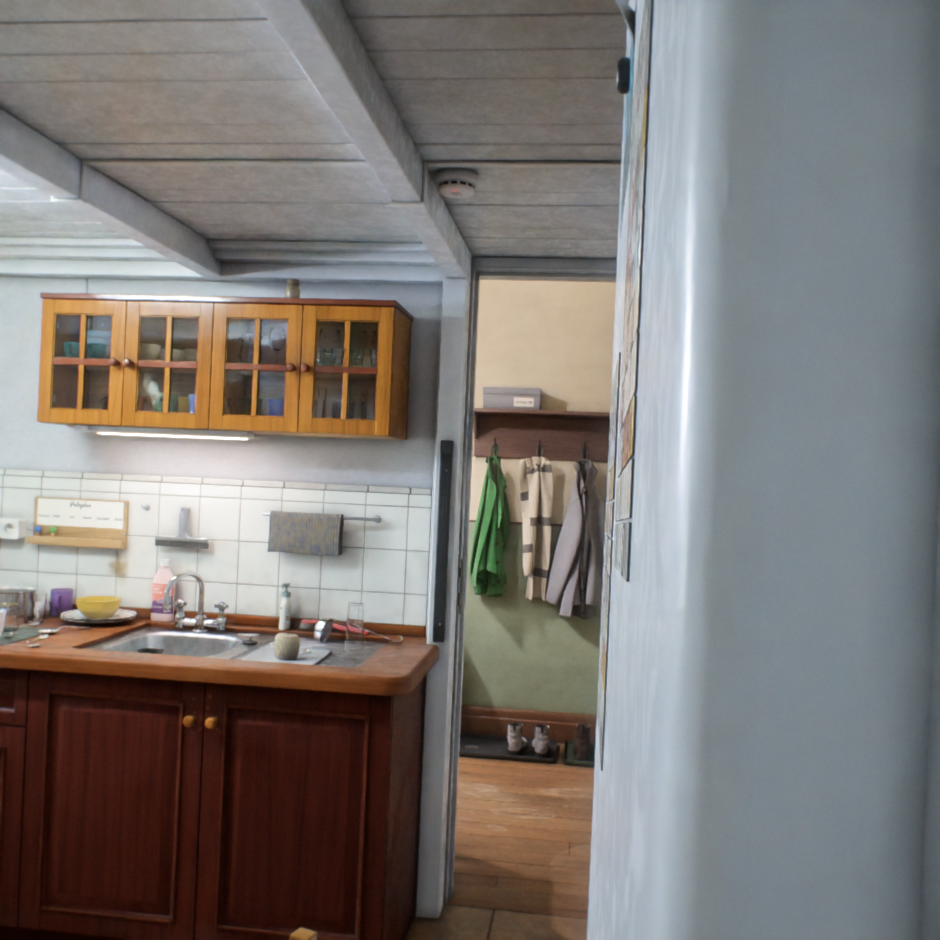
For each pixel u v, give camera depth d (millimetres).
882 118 164
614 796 360
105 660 2691
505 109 1952
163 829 2711
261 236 3114
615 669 407
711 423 170
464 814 4133
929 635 168
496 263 3248
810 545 165
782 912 165
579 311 5337
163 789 2710
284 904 2665
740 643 167
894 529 164
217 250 3239
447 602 3147
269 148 2250
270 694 2672
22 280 3475
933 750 172
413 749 3011
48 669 2710
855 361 164
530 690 5360
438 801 3148
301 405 3036
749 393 167
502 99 1895
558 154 2203
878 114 164
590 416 5167
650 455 238
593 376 5326
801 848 165
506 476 5383
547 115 1975
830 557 165
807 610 165
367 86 1718
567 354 5344
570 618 5334
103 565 3422
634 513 305
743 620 167
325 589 3322
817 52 165
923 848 169
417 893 3155
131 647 3107
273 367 3049
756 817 166
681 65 195
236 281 3376
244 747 2681
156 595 3331
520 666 5367
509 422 5362
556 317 5353
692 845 171
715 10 173
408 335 3248
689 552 173
